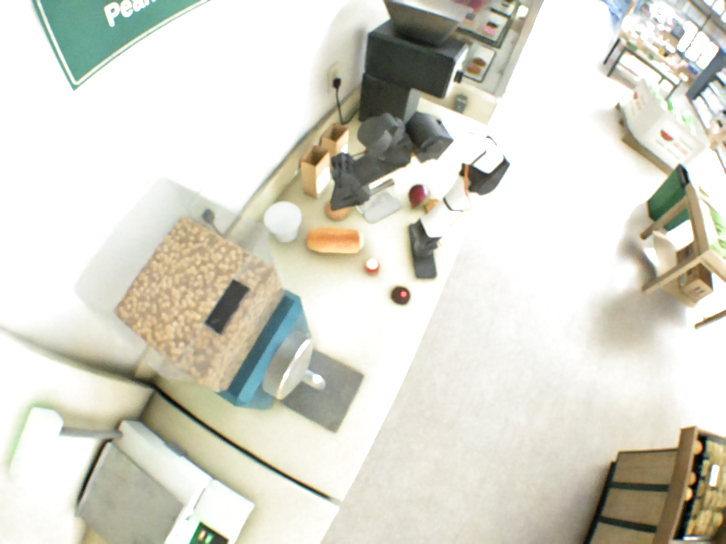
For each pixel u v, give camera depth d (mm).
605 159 2954
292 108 950
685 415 1732
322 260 1025
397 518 1392
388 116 525
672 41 6798
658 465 1126
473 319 1956
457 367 1811
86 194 416
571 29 5203
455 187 815
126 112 423
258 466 716
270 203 1080
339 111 1210
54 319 417
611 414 1731
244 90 698
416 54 961
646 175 3006
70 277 437
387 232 1098
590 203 2578
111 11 280
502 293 2059
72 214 400
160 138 532
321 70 981
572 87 3636
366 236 1082
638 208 2689
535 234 2316
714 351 2035
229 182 838
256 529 632
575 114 3275
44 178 319
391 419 1644
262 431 777
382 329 947
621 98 3902
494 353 1870
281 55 749
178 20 410
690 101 5129
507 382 1794
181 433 719
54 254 386
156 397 749
